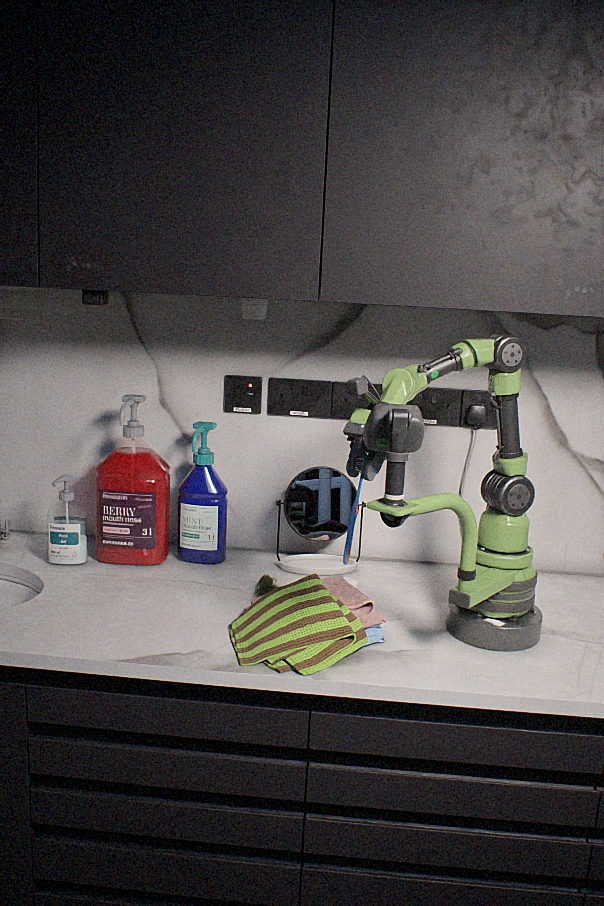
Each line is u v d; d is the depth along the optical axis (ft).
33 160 4.820
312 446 6.200
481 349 4.590
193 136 4.716
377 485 6.218
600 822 4.506
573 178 4.584
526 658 4.773
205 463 5.927
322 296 4.837
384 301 4.812
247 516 6.356
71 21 4.643
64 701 4.639
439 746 4.495
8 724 4.702
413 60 4.532
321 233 4.771
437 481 6.172
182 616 5.119
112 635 4.802
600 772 4.445
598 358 5.889
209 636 4.859
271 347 6.076
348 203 4.717
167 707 4.590
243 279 4.856
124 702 4.607
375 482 6.214
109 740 4.784
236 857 4.861
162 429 6.274
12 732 4.711
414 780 4.550
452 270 4.743
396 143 4.629
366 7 4.497
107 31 4.638
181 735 4.618
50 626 4.875
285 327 6.038
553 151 4.564
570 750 4.434
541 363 5.931
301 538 6.354
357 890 4.726
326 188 4.711
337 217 4.738
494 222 4.669
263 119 4.664
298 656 4.540
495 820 4.674
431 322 5.940
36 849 4.861
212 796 4.800
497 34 4.467
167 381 6.195
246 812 4.686
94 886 5.003
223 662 4.545
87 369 6.230
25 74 4.724
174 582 5.666
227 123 4.685
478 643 4.873
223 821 4.708
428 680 4.456
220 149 4.717
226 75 4.632
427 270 4.755
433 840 4.617
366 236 4.746
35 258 4.937
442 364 4.567
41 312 5.844
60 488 6.442
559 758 4.449
